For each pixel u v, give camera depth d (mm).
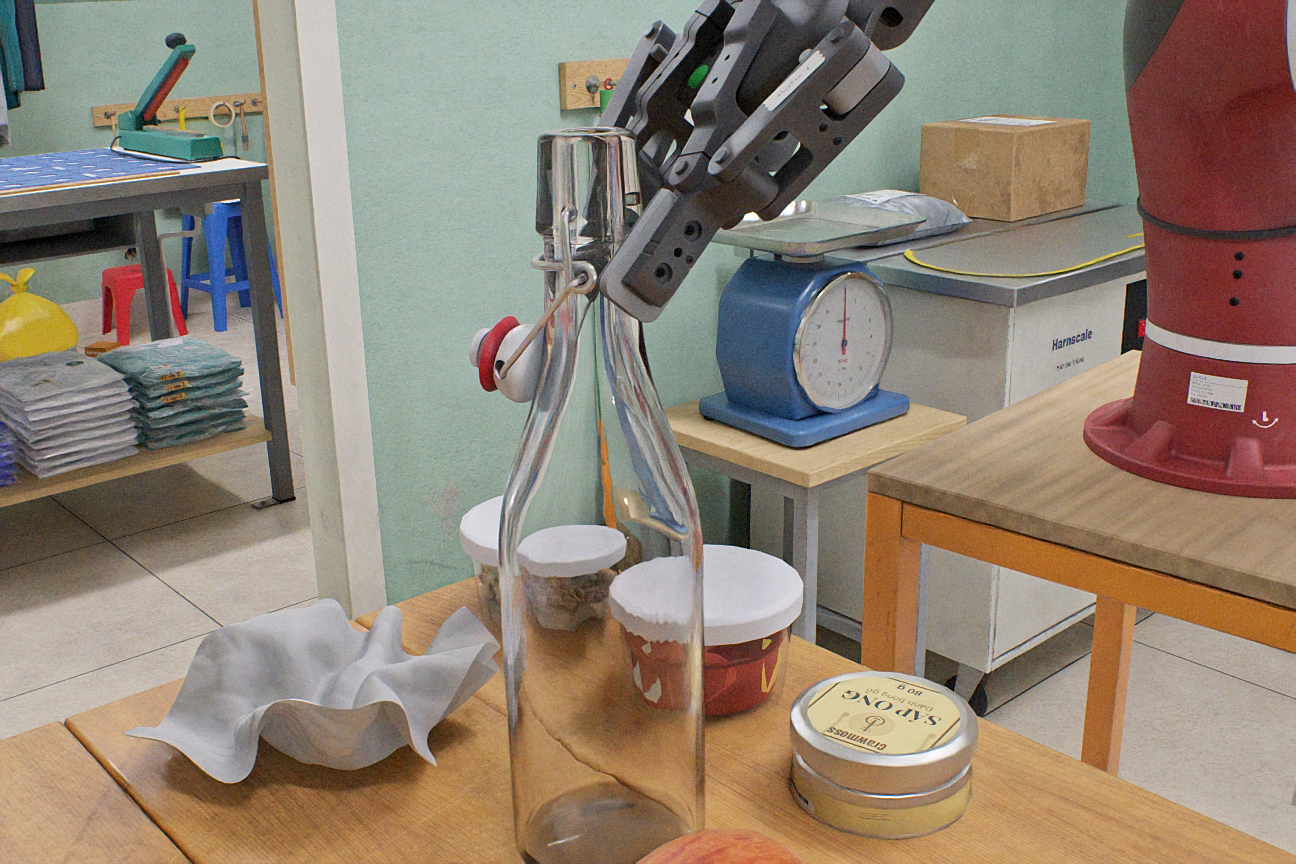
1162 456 925
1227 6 768
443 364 2034
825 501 2304
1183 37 803
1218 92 811
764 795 539
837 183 2530
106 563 2935
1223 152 848
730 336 1907
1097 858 494
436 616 699
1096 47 3006
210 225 4849
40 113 4667
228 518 3173
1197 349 907
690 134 462
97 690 2396
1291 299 873
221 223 4869
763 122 396
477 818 528
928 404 2091
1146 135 882
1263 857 491
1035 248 2174
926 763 500
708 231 421
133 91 4864
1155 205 905
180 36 3114
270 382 3169
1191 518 848
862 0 417
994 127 2413
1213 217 872
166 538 3064
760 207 409
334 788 550
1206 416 910
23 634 2612
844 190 2547
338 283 1883
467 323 2046
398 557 2057
